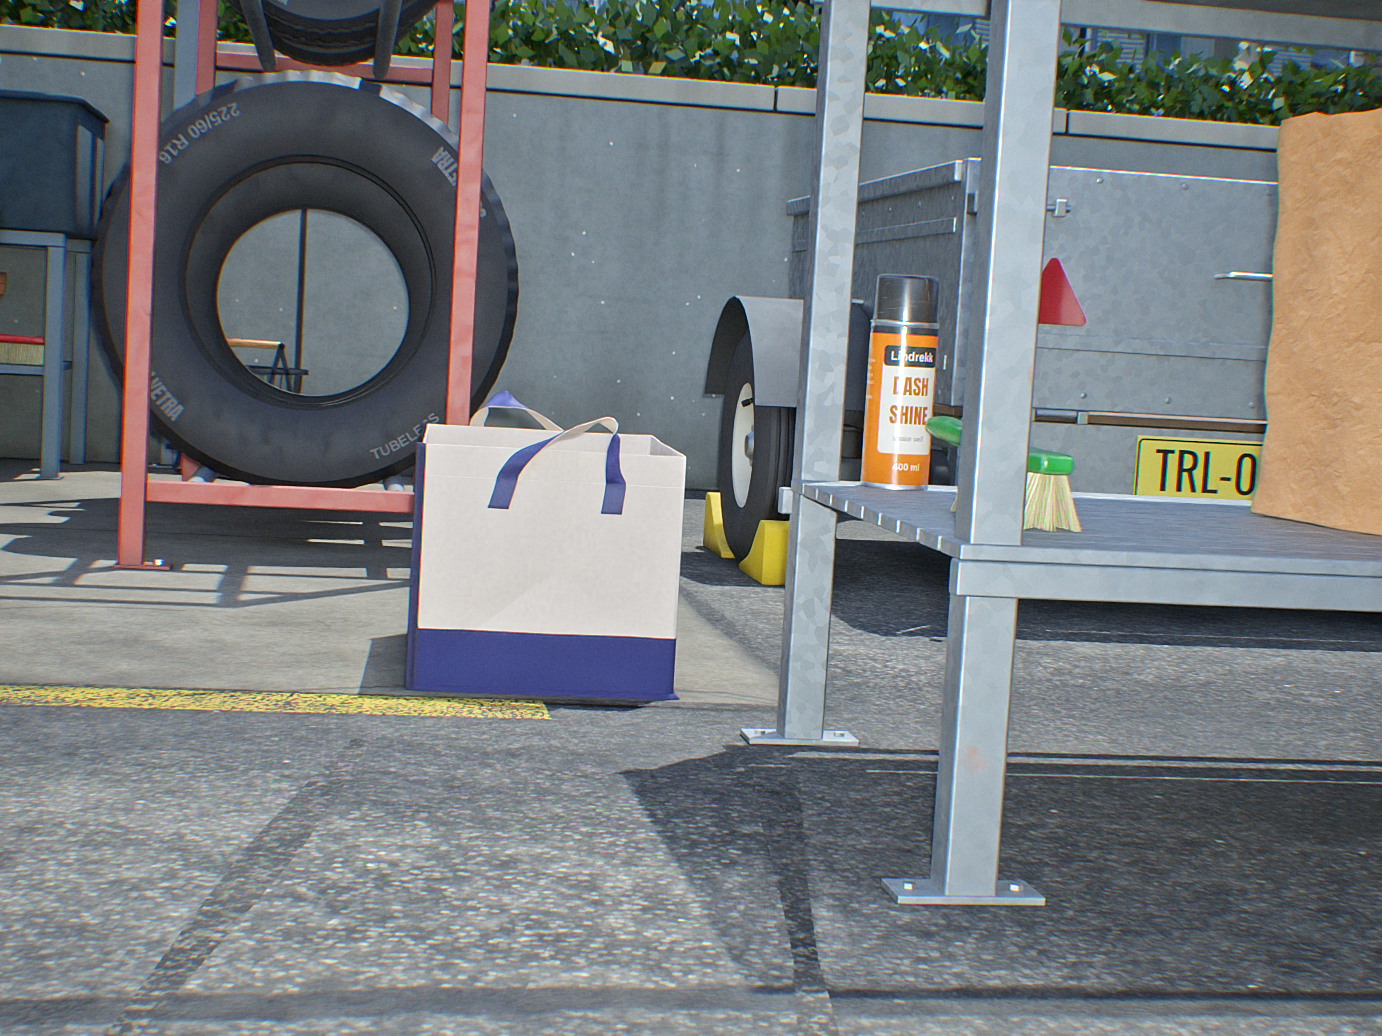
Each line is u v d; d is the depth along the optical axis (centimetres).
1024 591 148.5
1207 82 603.5
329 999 121.3
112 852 151.2
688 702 223.9
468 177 309.7
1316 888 161.5
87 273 484.1
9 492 410.0
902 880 154.2
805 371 203.3
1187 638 300.7
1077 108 590.4
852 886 154.0
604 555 223.6
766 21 589.6
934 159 522.1
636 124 509.2
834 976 132.1
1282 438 188.8
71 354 492.7
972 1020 125.1
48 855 149.4
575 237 509.4
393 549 351.5
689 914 143.2
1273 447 189.8
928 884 153.5
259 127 330.5
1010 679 150.0
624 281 512.4
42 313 490.7
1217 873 164.4
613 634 224.8
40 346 448.9
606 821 168.5
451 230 337.2
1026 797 188.0
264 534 362.6
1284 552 155.9
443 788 176.8
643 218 511.7
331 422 337.5
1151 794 192.5
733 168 514.1
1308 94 591.1
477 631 223.0
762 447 341.7
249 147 331.1
